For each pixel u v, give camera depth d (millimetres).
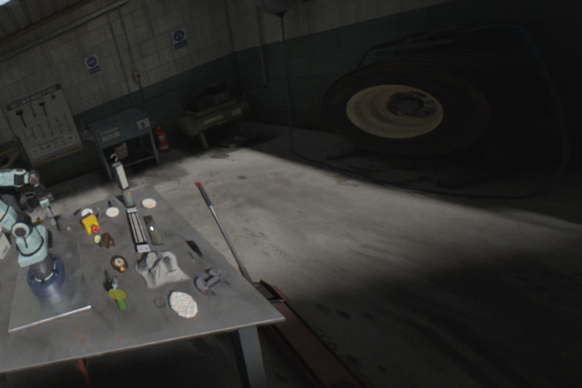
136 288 669
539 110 1028
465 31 1154
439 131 1238
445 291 903
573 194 1025
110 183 2910
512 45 1154
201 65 2939
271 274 1205
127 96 3124
